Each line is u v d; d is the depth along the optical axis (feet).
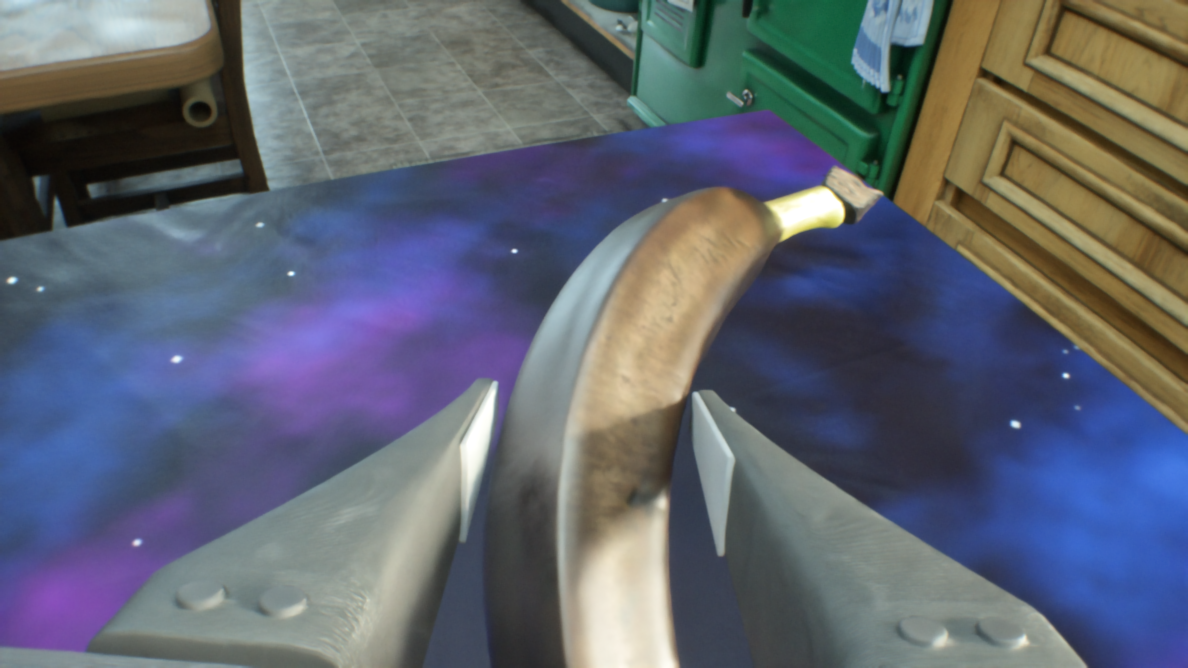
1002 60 4.189
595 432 0.530
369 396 1.573
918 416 1.622
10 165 3.677
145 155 4.488
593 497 0.511
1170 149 3.491
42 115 4.257
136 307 1.725
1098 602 1.308
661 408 0.559
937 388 1.688
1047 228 4.179
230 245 1.915
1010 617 0.260
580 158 2.326
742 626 1.250
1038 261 4.436
